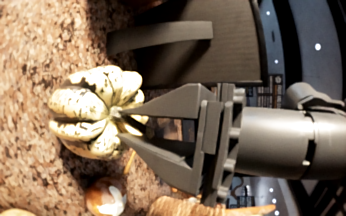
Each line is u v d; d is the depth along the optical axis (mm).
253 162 71
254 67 194
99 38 213
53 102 86
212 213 323
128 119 116
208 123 68
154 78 316
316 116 58
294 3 2217
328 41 1370
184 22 215
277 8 3353
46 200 94
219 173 60
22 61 83
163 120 490
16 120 79
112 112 122
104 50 231
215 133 66
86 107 85
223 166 65
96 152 96
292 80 3494
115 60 263
